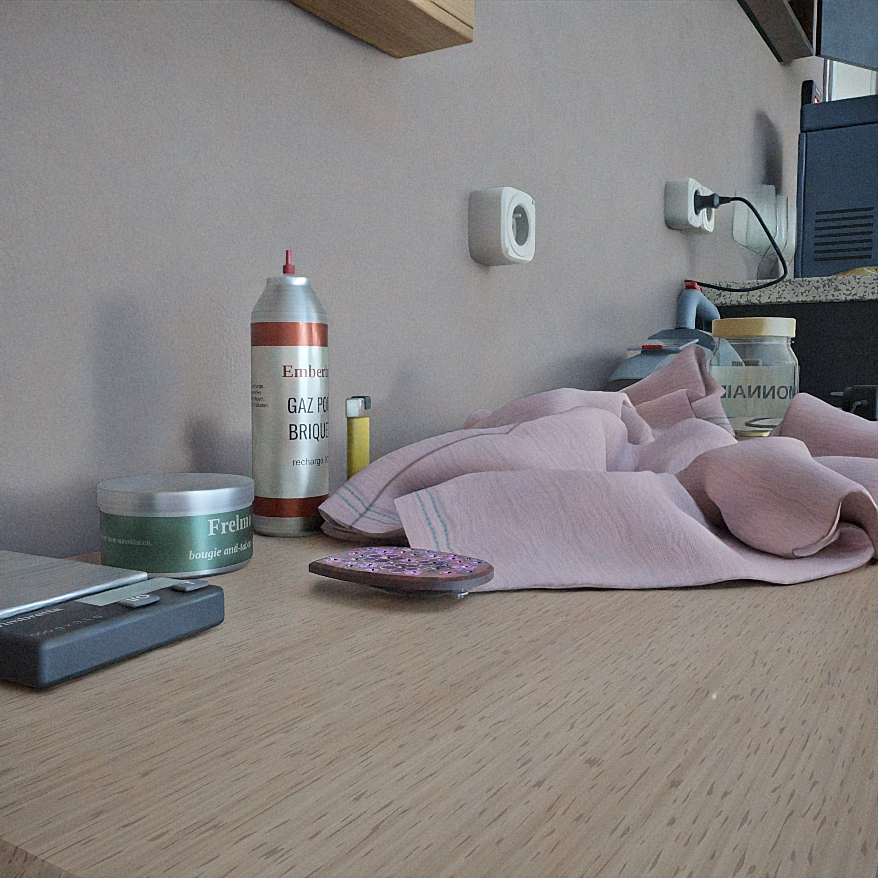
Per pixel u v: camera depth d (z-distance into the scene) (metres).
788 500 0.436
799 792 0.202
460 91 0.831
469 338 0.866
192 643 0.310
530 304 0.977
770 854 0.176
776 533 0.434
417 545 0.415
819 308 1.313
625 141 1.202
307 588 0.389
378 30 0.679
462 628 0.329
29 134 0.464
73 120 0.486
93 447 0.506
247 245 0.603
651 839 0.181
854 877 0.168
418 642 0.312
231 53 0.583
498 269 0.910
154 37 0.529
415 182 0.774
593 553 0.405
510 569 0.396
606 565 0.399
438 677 0.276
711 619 0.343
